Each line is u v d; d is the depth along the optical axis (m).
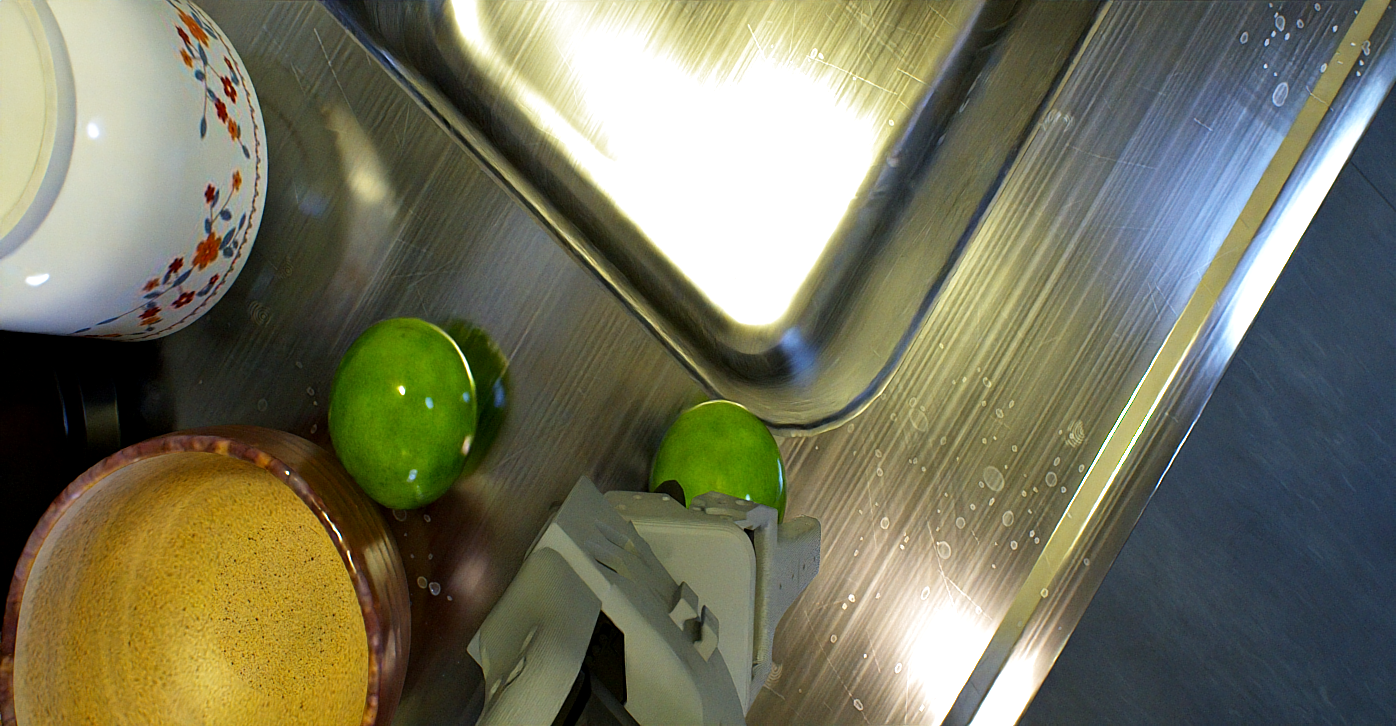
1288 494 1.264
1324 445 1.264
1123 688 1.262
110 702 0.270
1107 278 0.326
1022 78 0.371
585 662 0.156
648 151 0.489
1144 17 0.323
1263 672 1.272
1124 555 1.255
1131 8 0.323
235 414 0.312
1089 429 0.328
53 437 0.290
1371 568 1.274
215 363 0.311
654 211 0.489
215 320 0.311
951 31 0.492
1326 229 1.253
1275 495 1.263
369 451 0.261
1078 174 0.324
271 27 0.308
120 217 0.216
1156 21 0.324
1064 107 0.323
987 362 0.325
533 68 0.484
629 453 0.320
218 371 0.312
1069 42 0.336
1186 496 1.257
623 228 0.486
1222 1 0.325
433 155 0.313
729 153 0.491
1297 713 1.276
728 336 0.490
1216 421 1.255
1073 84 0.323
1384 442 1.268
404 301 0.314
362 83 0.311
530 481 0.318
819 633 0.326
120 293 0.231
